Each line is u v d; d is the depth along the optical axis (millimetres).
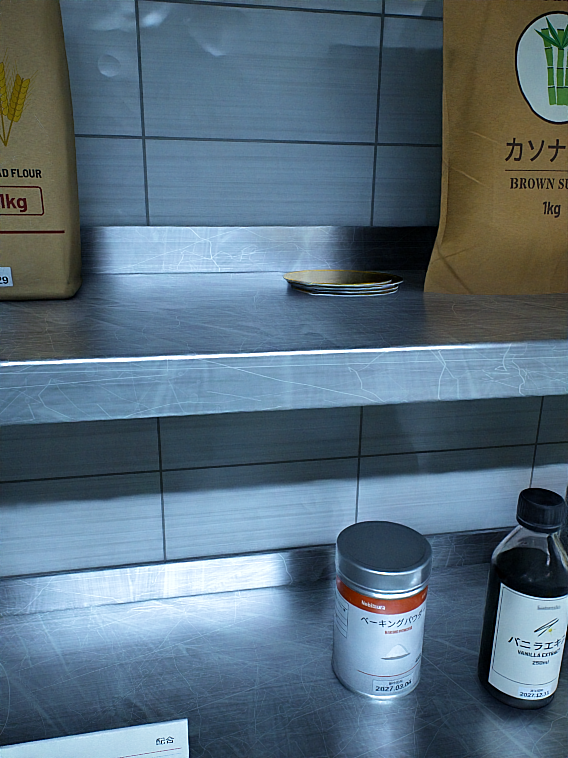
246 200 525
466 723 475
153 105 490
